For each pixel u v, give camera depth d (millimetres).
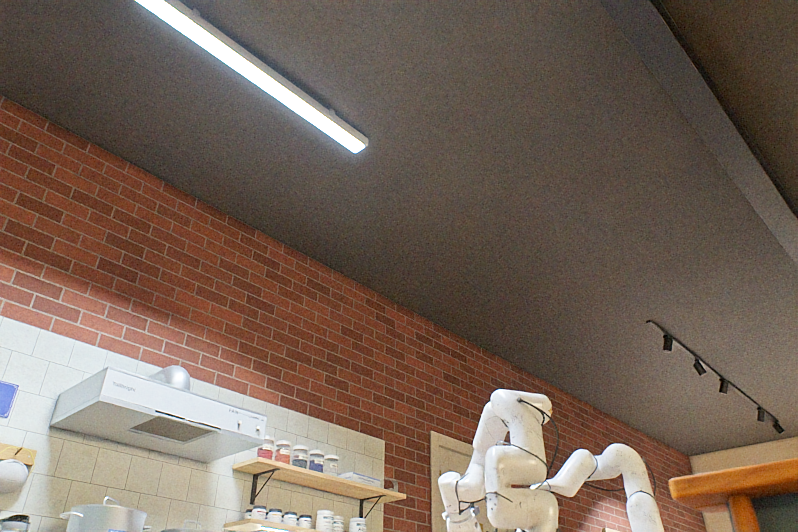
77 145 3219
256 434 2840
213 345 3384
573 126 3157
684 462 7831
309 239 4015
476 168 3429
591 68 2851
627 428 6943
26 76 2919
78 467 2668
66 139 3185
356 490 3557
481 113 3089
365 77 2906
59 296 2871
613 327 5011
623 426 6884
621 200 3652
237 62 2733
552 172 3451
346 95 2999
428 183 3539
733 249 4067
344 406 3928
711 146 2981
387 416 4182
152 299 3215
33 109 3093
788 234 3576
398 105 3049
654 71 2610
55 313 2831
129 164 3409
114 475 2764
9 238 2802
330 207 3733
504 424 1856
